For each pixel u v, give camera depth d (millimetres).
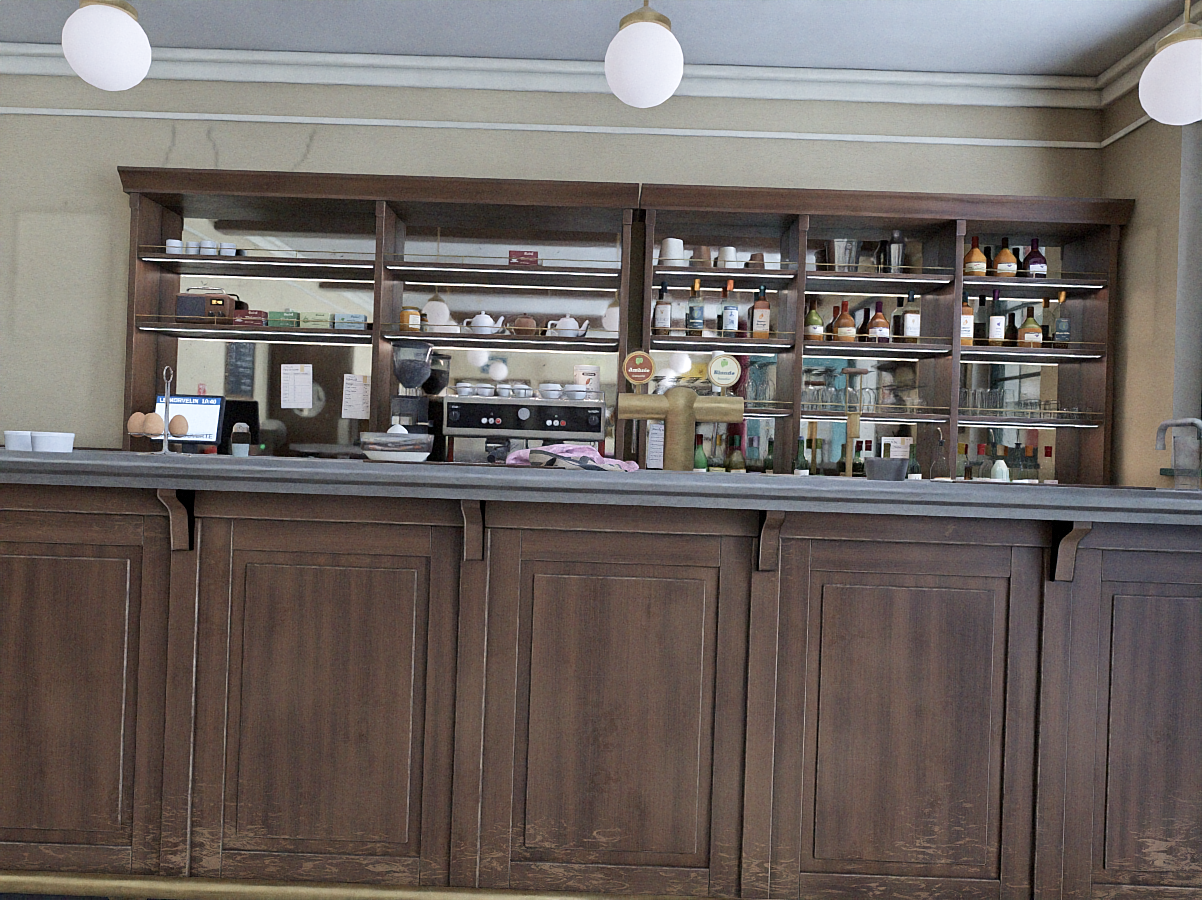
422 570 1994
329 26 4005
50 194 4355
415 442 2375
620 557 1982
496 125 4323
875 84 4293
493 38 4067
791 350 4160
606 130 4319
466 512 1909
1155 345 3849
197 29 4080
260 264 4189
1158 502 1826
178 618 1977
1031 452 4146
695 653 1983
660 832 1983
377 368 4093
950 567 1977
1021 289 4255
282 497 1972
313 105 4347
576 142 4338
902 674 1980
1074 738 1974
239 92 4350
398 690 1988
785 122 4331
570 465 1965
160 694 1988
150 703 1989
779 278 4193
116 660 1992
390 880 1984
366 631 1989
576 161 4338
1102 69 4167
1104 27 3767
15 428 4353
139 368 4162
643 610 1984
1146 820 1975
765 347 4243
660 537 1982
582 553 1983
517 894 1861
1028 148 4322
